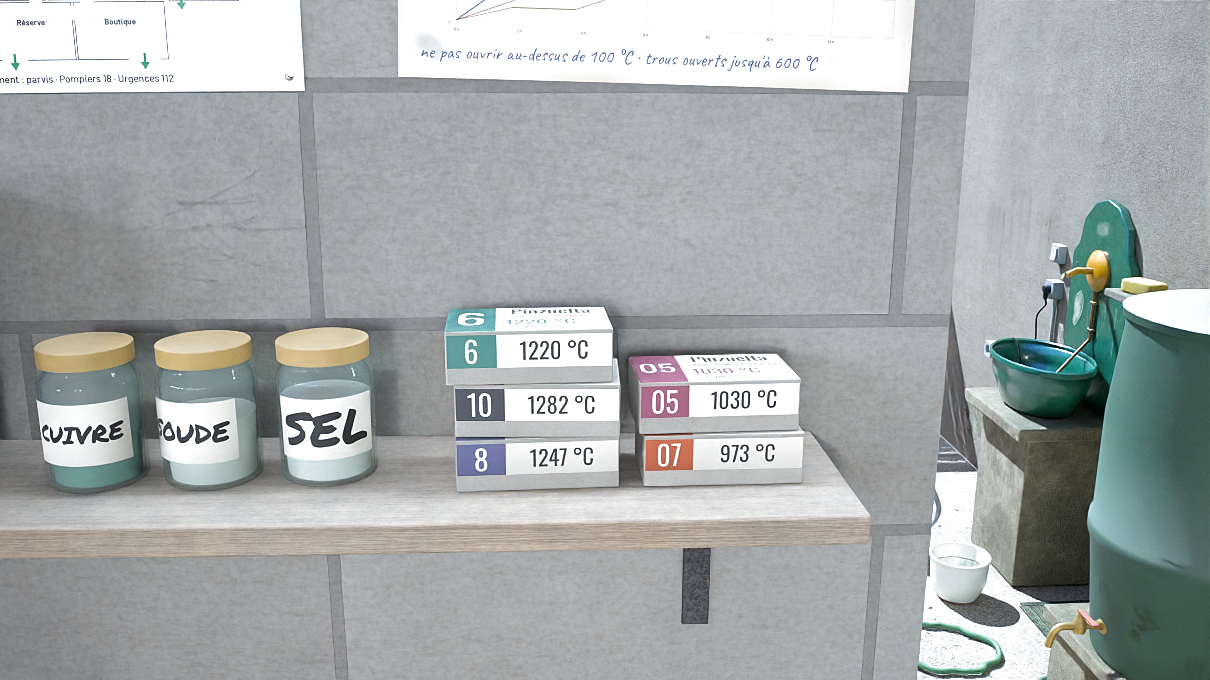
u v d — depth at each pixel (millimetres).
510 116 885
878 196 920
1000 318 4729
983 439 4111
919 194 922
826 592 1011
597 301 928
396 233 904
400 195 896
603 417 816
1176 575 2438
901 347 955
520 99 882
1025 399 3763
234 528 759
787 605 1012
